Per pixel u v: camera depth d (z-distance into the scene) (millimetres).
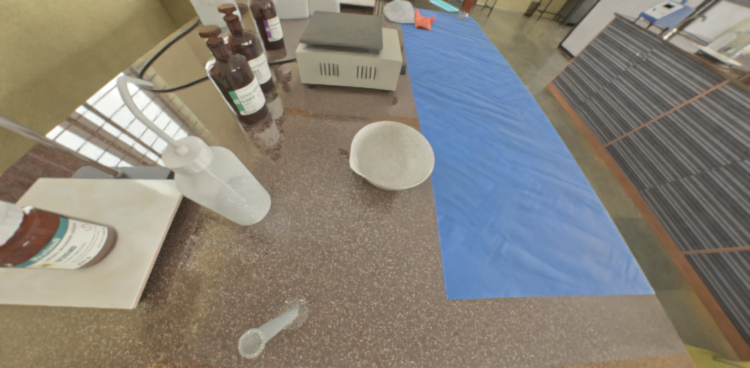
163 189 285
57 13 846
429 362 226
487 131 458
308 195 334
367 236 306
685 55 1224
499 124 477
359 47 394
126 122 386
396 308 257
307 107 447
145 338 211
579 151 1778
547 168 414
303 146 387
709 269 1079
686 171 1213
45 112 853
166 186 288
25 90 780
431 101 497
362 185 352
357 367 219
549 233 330
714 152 1095
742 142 993
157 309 228
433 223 326
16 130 183
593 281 290
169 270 253
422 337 240
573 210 361
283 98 458
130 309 224
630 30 1537
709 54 1199
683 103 1236
